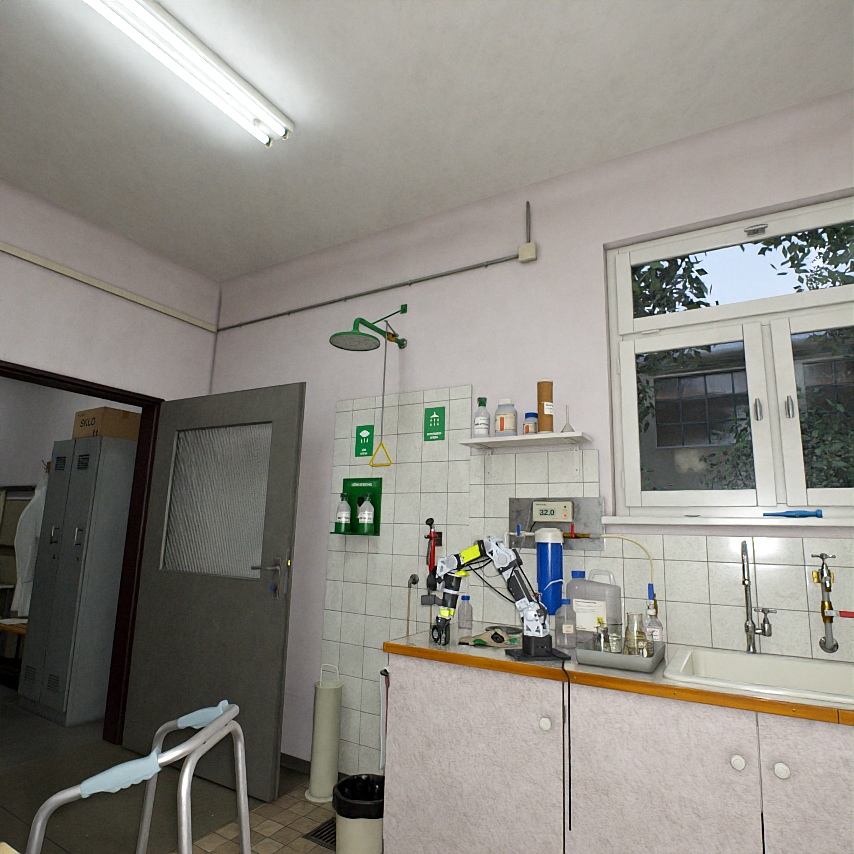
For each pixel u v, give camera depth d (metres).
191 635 2.838
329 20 1.760
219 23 1.776
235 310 3.711
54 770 2.640
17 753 2.808
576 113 2.129
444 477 2.630
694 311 2.223
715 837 1.333
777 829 1.273
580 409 2.352
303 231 3.055
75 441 3.680
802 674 1.685
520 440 2.302
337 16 1.745
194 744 0.999
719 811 1.339
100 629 3.427
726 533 1.985
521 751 1.616
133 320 3.254
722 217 2.196
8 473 5.083
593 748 1.516
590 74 1.941
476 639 1.918
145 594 3.074
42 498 4.510
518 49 1.849
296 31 1.803
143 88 2.055
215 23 1.776
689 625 1.987
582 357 2.389
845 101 1.986
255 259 3.392
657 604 2.028
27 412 5.096
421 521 2.652
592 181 2.490
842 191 1.994
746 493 2.014
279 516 2.687
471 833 1.647
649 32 1.764
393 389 2.893
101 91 2.071
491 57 1.885
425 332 2.851
